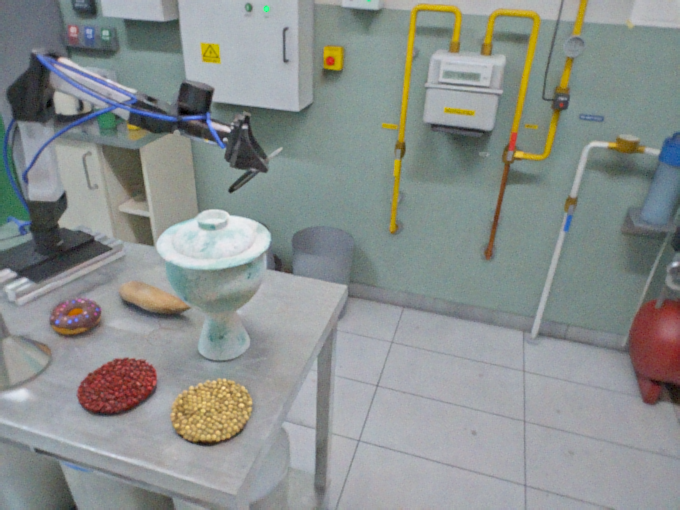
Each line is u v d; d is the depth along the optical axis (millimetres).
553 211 2272
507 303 2548
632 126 2029
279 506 1223
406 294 2684
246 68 2169
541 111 2098
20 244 1285
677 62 1890
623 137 1975
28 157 1121
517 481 1828
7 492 1366
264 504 1157
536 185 2241
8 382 929
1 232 1431
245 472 803
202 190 2761
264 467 1194
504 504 1748
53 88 1053
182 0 2114
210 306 917
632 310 2379
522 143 2177
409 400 2142
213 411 885
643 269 2277
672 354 2009
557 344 2496
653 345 2046
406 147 2330
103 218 2503
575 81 2013
